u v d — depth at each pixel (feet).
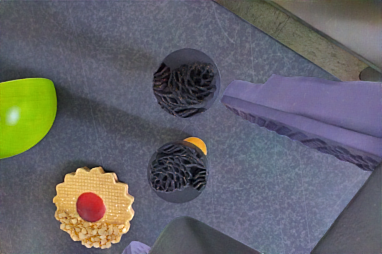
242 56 0.755
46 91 0.725
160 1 0.762
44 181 0.938
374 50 2.180
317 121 0.273
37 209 0.966
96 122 0.864
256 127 0.786
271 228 0.837
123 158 0.873
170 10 0.762
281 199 0.815
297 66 0.737
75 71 0.843
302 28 2.950
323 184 0.786
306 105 0.291
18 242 1.008
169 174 0.592
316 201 0.799
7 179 0.962
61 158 0.910
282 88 0.343
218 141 0.812
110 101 0.843
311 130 0.274
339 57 2.946
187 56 0.545
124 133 0.856
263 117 0.359
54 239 0.979
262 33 0.736
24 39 0.850
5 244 1.020
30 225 0.984
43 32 0.835
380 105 0.220
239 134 0.798
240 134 0.797
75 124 0.878
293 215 0.818
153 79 0.555
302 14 2.215
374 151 0.210
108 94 0.840
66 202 0.906
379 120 0.214
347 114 0.241
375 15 2.133
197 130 0.816
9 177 0.959
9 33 0.854
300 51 2.997
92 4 0.795
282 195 0.812
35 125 0.712
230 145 0.808
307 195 0.800
